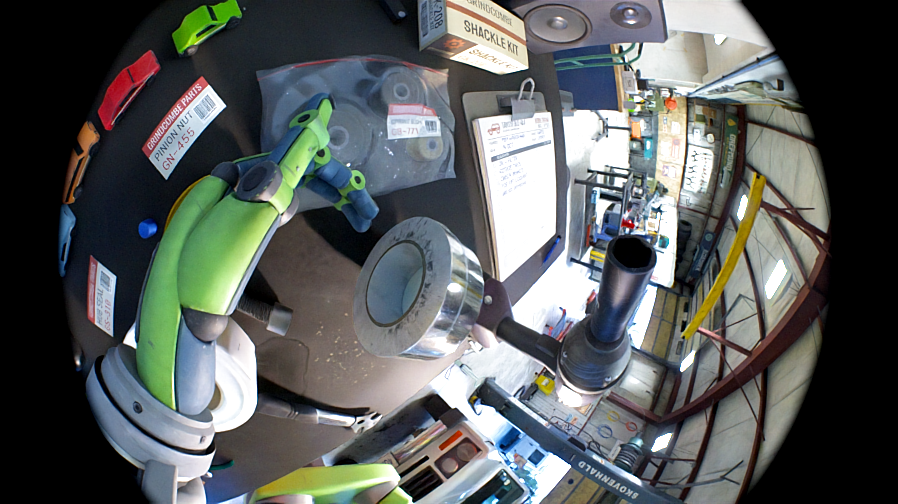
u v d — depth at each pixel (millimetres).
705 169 4117
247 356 148
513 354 3558
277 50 109
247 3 61
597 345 130
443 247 171
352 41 147
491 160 298
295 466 240
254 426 183
